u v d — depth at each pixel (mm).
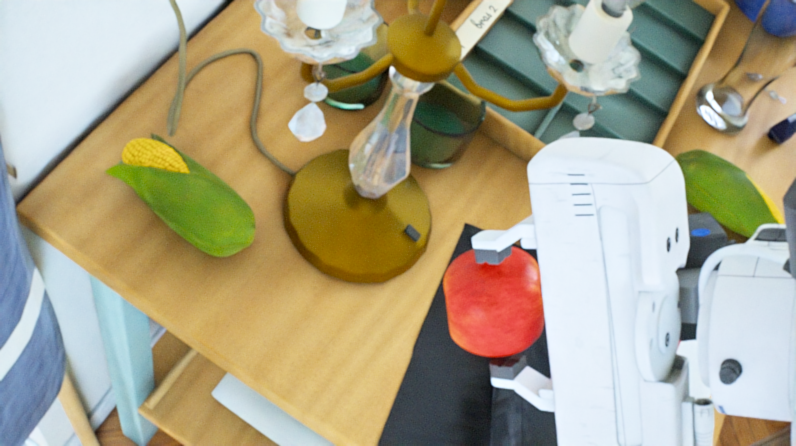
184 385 1195
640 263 412
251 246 735
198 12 835
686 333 488
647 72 952
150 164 690
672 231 420
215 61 824
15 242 536
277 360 690
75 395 986
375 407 691
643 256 408
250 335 695
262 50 844
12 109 628
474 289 492
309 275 735
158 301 689
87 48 680
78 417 1032
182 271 708
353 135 819
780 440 1169
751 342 375
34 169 714
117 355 1003
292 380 685
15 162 677
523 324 490
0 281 515
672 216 419
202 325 689
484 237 487
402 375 711
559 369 470
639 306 422
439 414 699
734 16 1071
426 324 737
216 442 1166
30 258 587
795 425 308
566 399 474
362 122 830
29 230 770
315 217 738
